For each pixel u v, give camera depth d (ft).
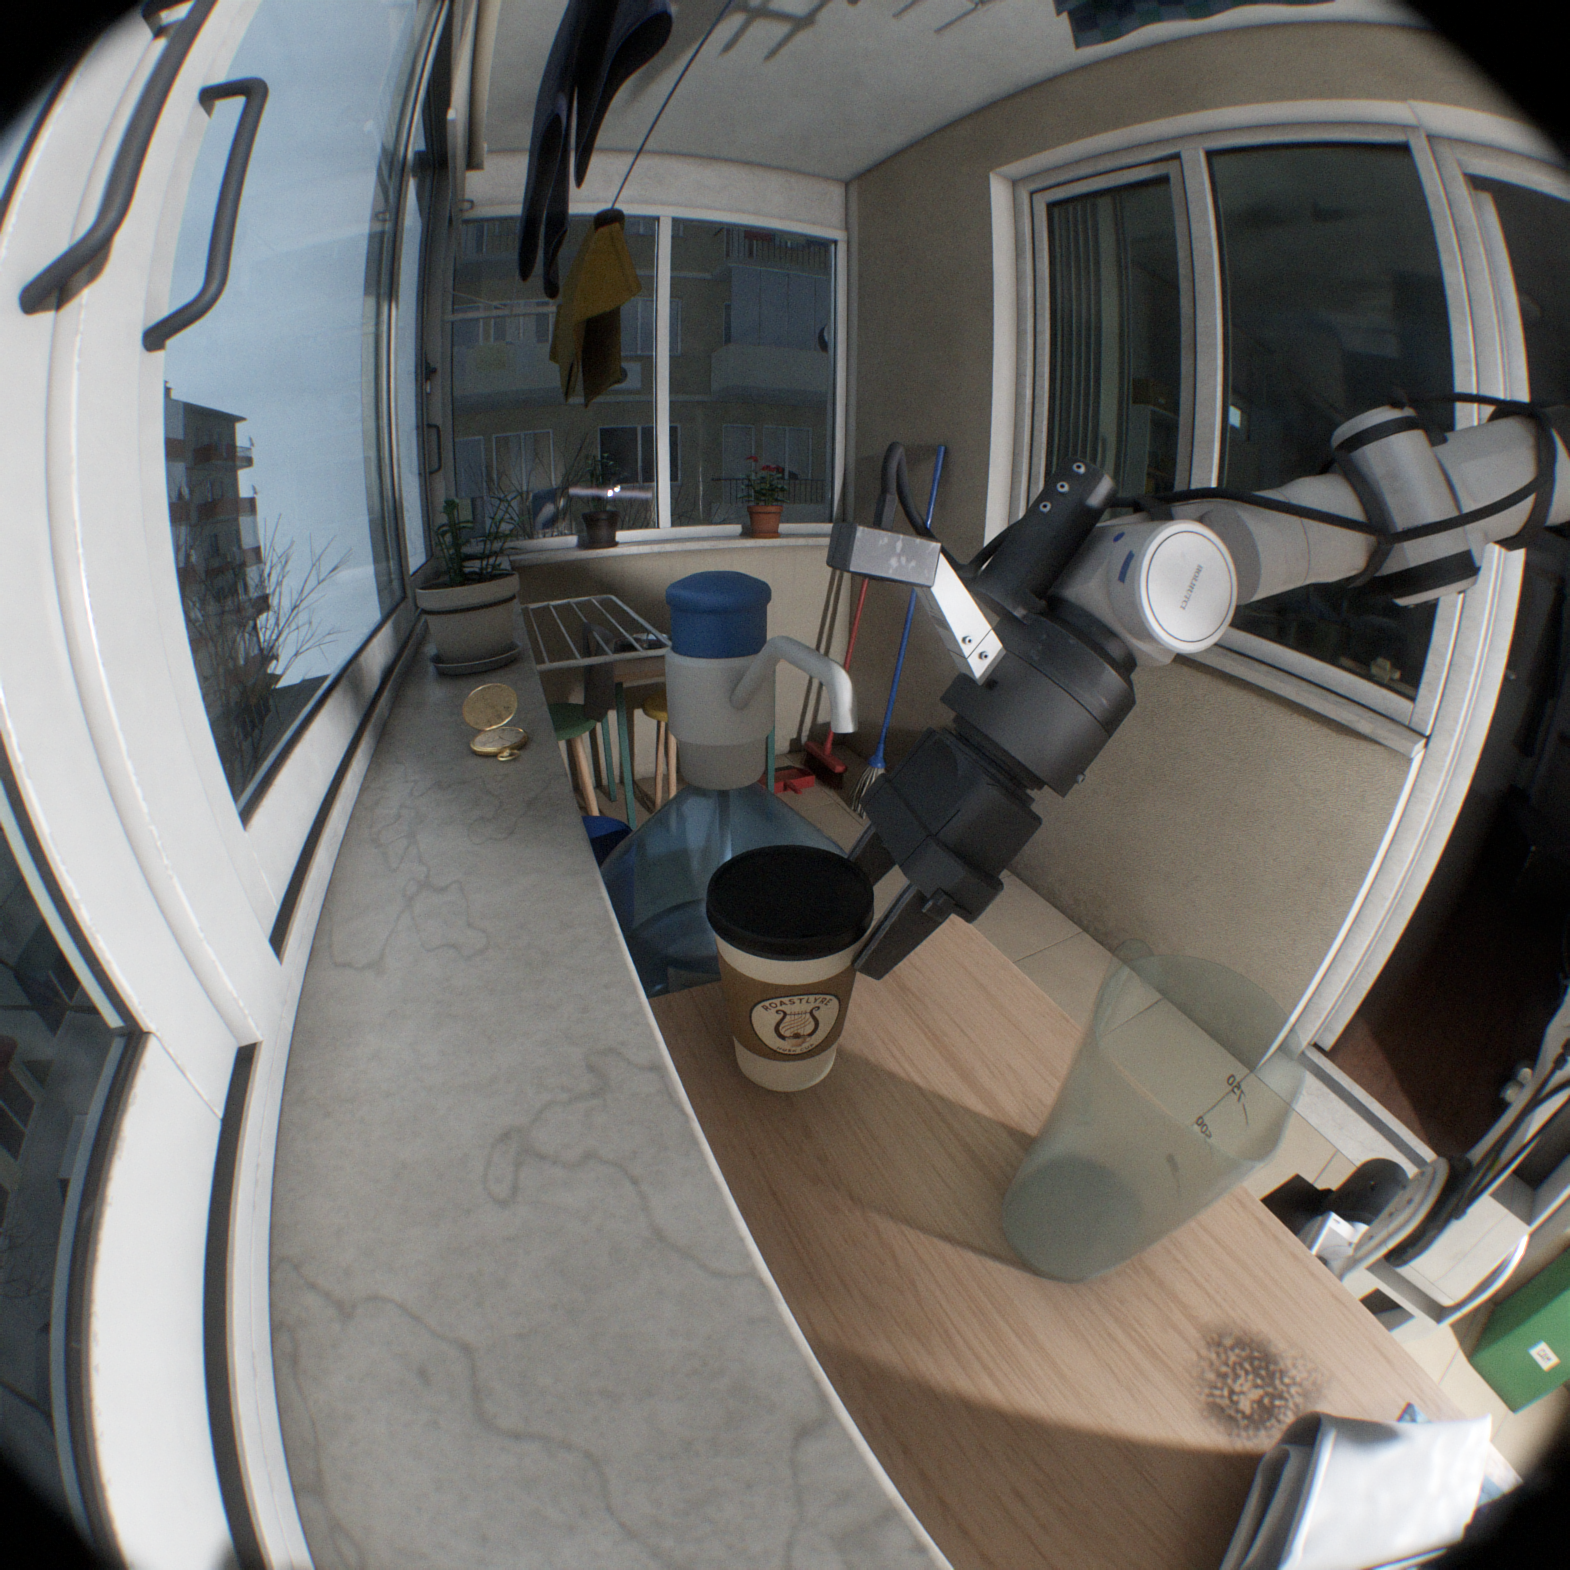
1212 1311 0.699
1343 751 3.030
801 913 1.089
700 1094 1.268
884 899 6.178
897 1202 1.030
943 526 6.417
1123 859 5.076
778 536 7.514
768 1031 1.157
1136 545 0.816
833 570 8.253
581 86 0.941
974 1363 0.720
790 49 2.813
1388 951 3.309
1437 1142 2.651
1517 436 0.527
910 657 7.547
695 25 2.380
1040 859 6.095
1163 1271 0.807
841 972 1.105
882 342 6.408
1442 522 0.658
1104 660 0.914
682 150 4.873
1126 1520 0.376
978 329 5.014
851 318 6.794
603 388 3.224
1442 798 2.809
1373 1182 1.844
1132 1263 0.839
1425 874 2.988
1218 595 0.814
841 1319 0.819
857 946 1.115
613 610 7.341
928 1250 0.933
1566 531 0.612
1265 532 0.869
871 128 4.293
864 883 1.164
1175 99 1.917
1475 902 5.275
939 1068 1.326
